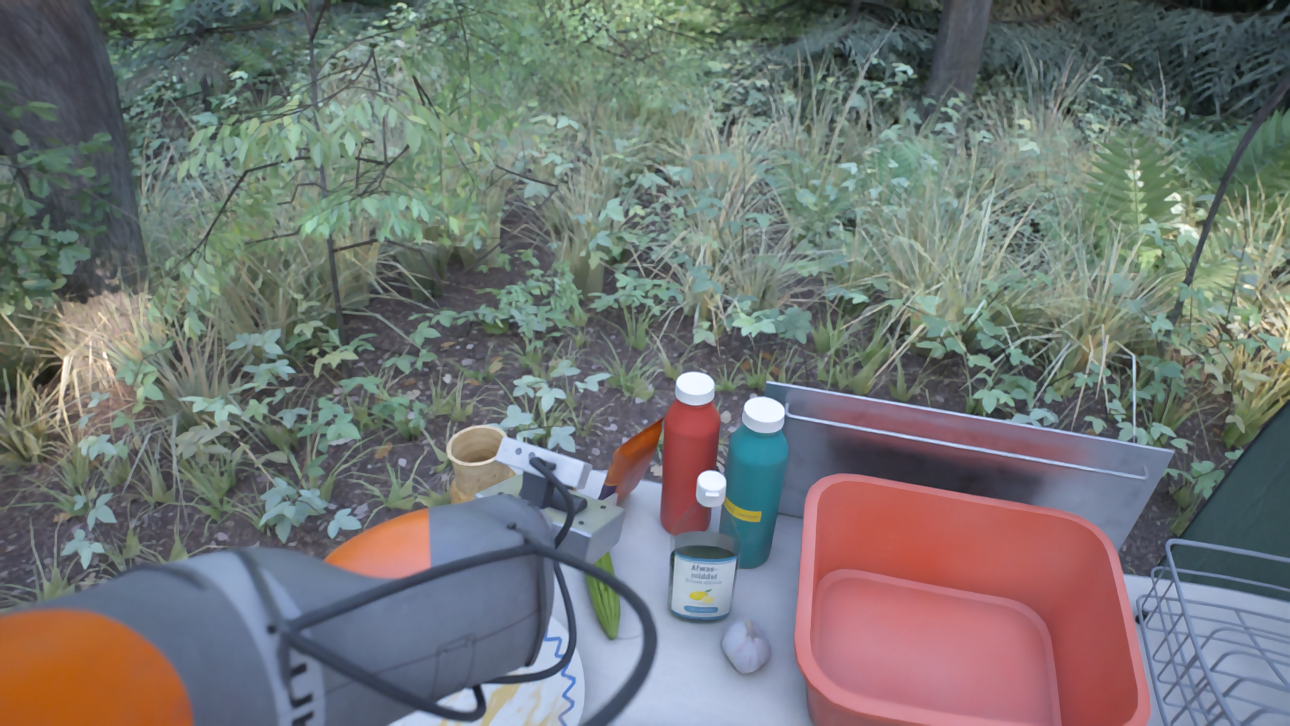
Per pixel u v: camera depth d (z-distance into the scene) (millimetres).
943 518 842
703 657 813
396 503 2053
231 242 2024
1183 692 679
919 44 4457
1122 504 829
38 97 2028
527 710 748
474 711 425
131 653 249
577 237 2971
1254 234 3181
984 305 2509
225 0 3659
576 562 449
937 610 864
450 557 491
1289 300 2181
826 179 3734
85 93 2088
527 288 2225
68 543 1728
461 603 438
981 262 2766
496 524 533
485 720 737
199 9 3684
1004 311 2491
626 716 755
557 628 811
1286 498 1177
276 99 1752
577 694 748
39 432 2134
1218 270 2492
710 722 751
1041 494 853
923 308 2333
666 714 757
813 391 852
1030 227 3644
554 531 667
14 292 1857
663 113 3986
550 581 529
